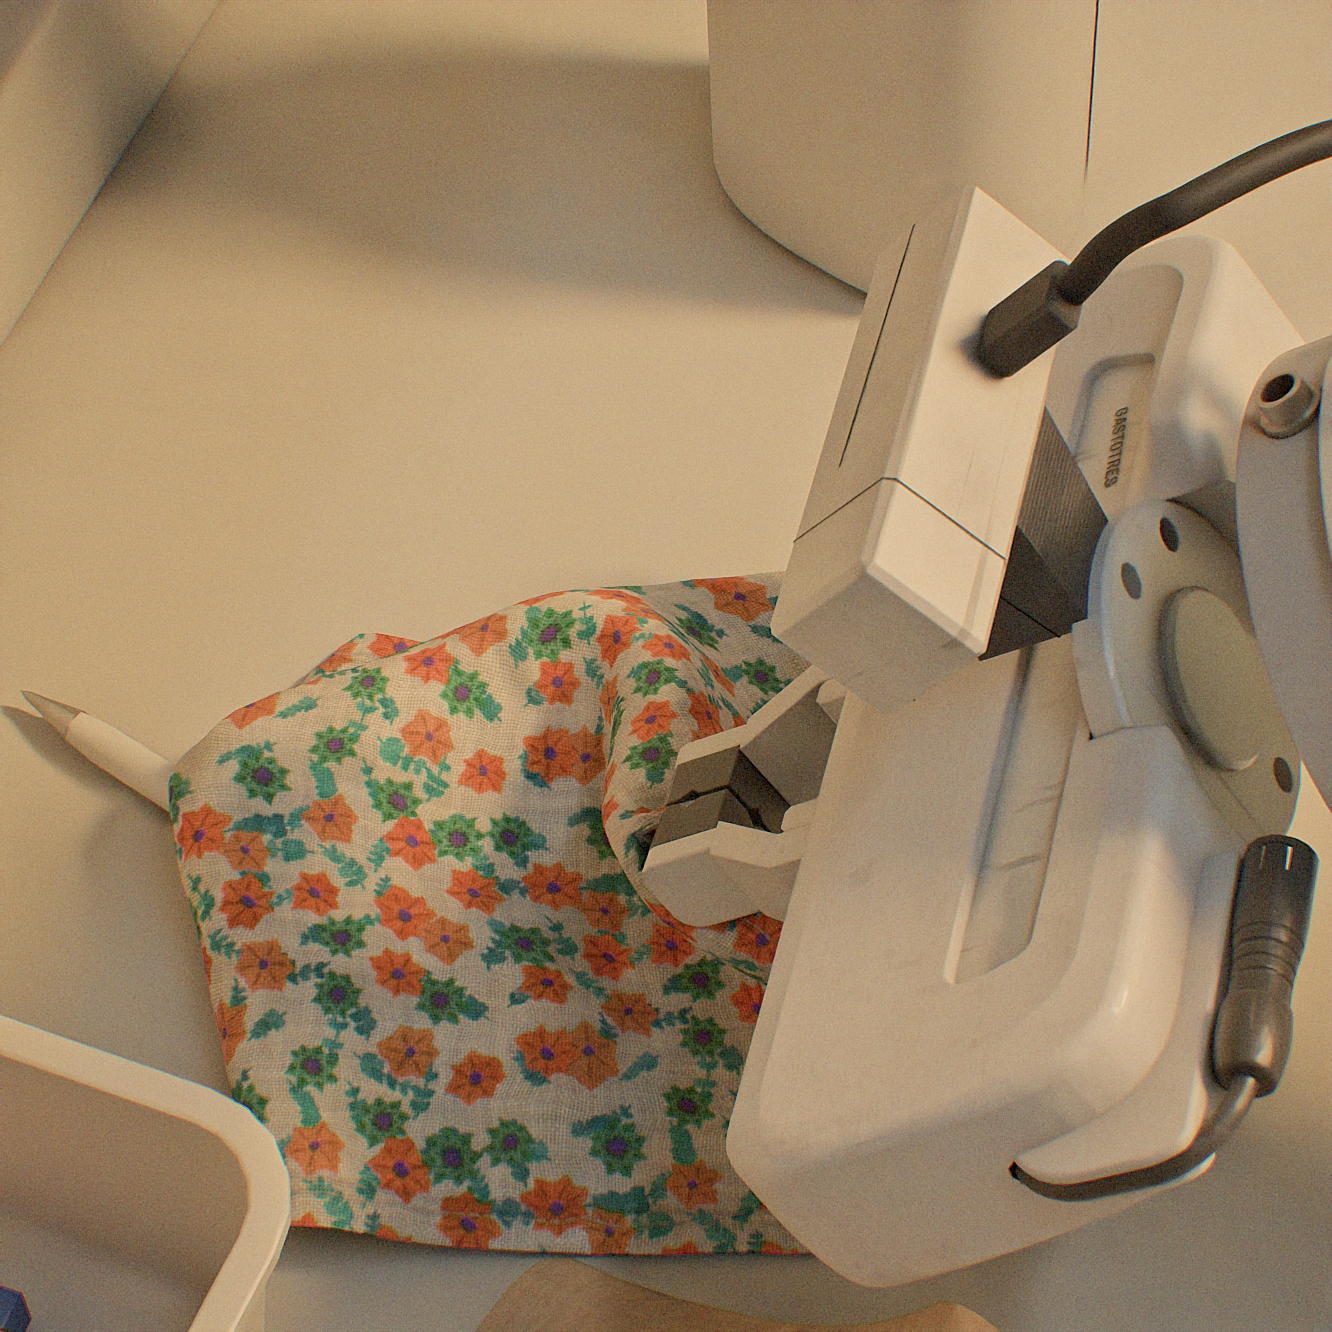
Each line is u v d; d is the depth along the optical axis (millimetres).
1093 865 575
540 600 747
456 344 819
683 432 801
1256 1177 685
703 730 710
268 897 704
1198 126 851
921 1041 572
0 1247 682
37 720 760
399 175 851
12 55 162
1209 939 570
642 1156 689
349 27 882
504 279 830
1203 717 609
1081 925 567
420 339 820
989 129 771
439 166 852
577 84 867
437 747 735
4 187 802
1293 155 567
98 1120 644
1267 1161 687
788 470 793
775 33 778
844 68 770
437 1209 680
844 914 605
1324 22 870
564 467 796
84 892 733
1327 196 836
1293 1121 692
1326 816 733
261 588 779
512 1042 696
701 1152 690
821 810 630
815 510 582
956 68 757
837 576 558
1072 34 769
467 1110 689
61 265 838
